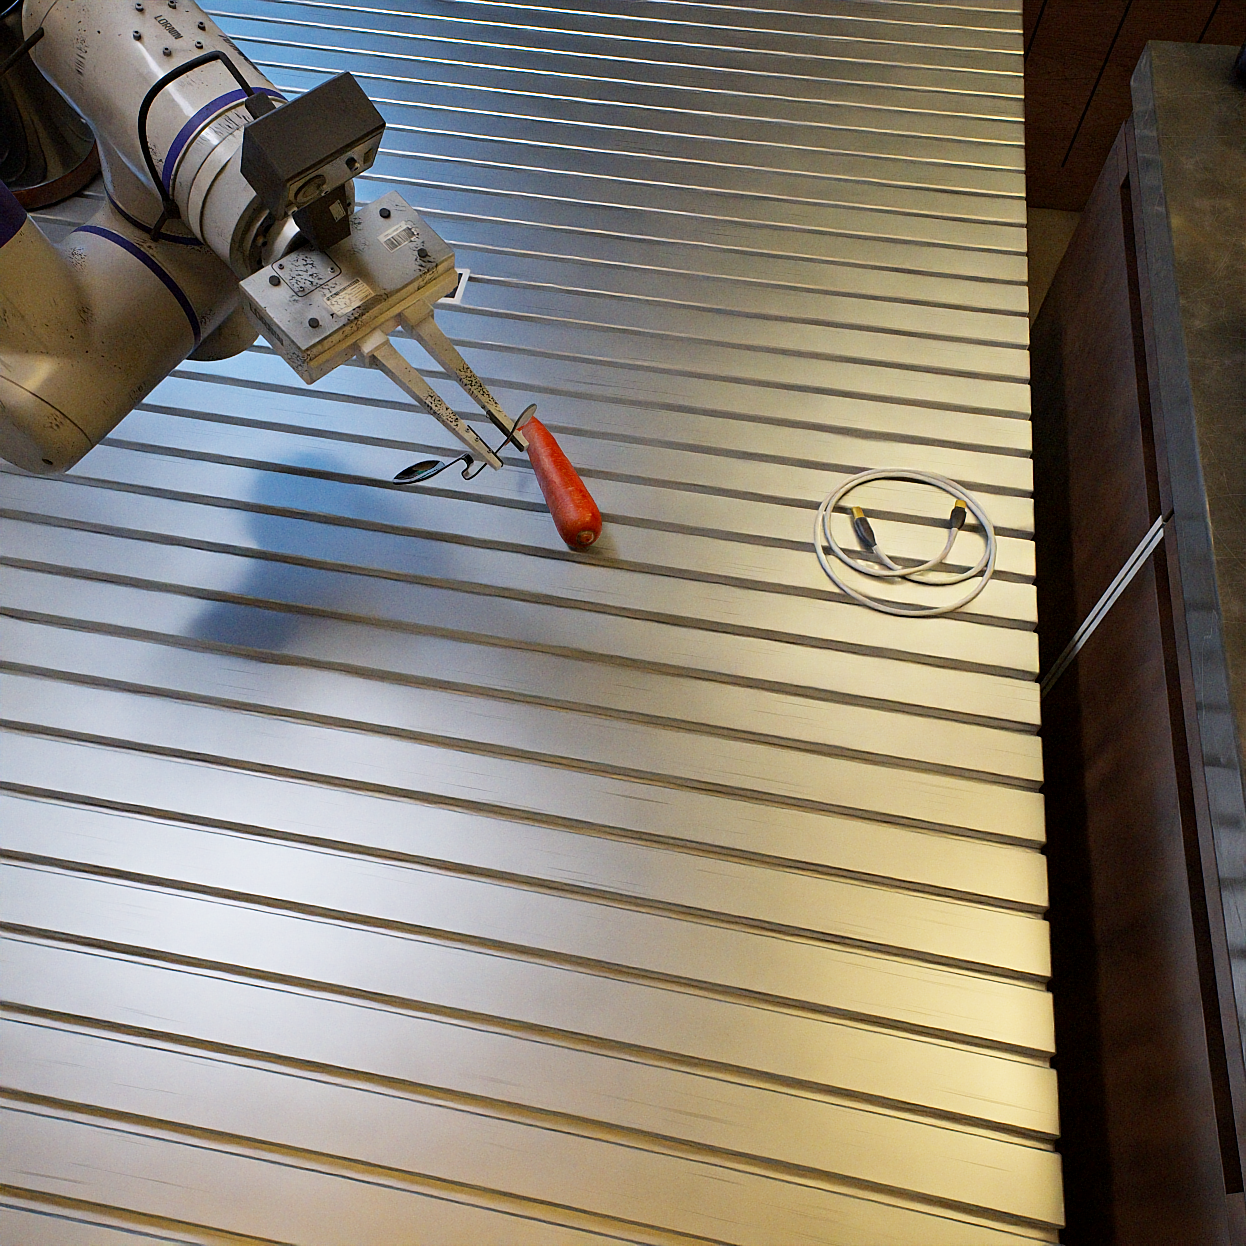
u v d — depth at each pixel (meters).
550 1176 0.622
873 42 1.308
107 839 0.738
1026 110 2.171
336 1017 0.671
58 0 0.604
